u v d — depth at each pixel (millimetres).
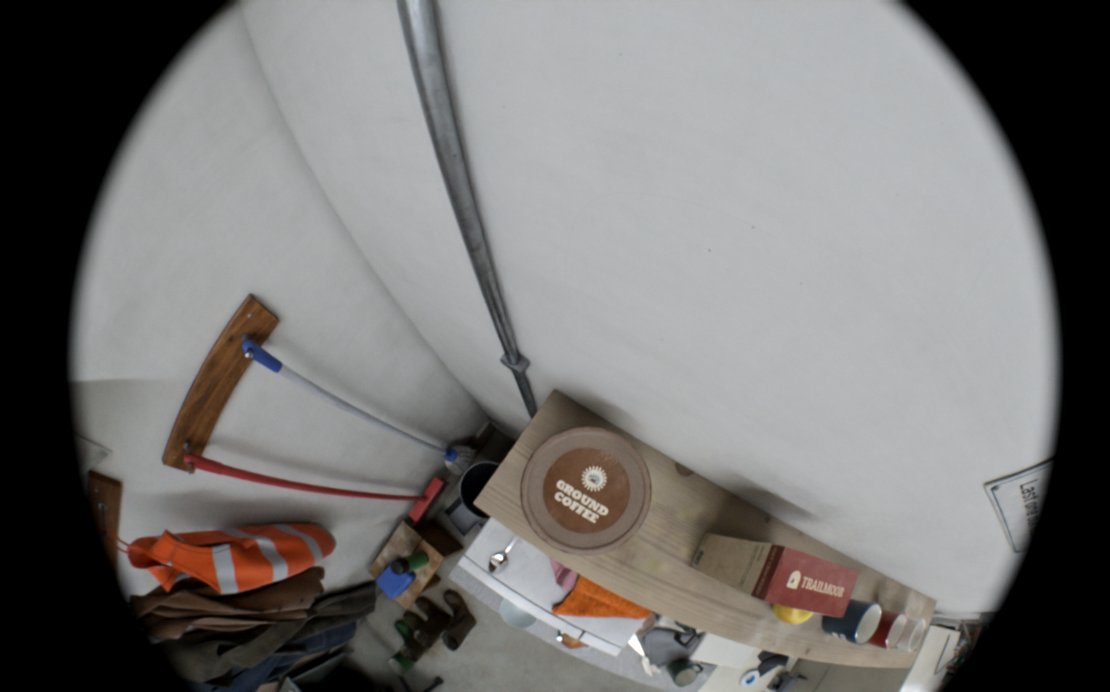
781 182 79
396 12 66
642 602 326
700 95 71
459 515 1645
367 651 1128
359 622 1209
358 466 833
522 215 185
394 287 577
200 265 204
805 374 144
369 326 653
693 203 113
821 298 104
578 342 294
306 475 614
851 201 64
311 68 113
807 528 326
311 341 505
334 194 341
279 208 302
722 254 125
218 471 287
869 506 181
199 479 270
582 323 260
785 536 350
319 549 571
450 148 138
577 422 444
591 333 265
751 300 135
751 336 153
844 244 78
